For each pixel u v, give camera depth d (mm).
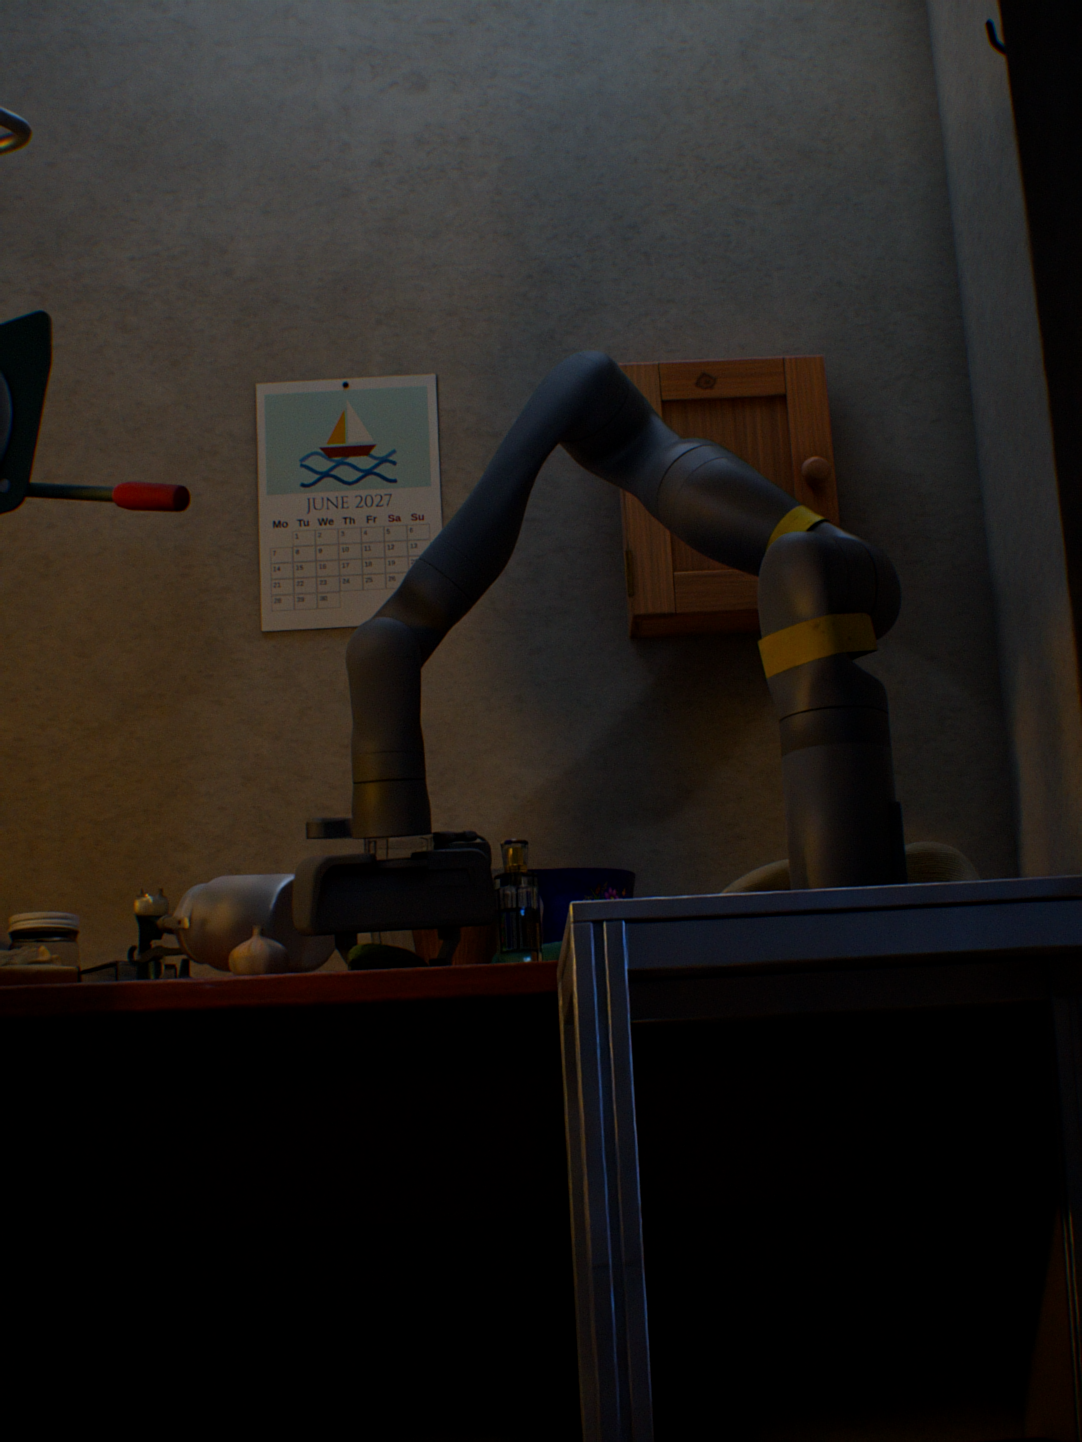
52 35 3152
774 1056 2852
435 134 3122
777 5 3166
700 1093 2842
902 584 2996
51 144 3118
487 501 2487
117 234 3090
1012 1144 2793
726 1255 2822
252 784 2938
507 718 2957
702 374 2957
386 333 3062
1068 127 468
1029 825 2842
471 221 3096
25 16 3159
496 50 3149
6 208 3098
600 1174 1917
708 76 3143
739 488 2314
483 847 2533
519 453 2489
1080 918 1974
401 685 2457
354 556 2996
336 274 3079
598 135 3123
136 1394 2782
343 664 2970
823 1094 2843
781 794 2939
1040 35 486
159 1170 2818
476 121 3126
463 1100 2839
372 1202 2813
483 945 2598
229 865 2917
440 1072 2846
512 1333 2801
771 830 2930
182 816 2929
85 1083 2839
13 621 2979
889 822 2136
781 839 2927
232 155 3115
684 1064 2849
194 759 2944
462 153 3116
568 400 2485
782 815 2934
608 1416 1877
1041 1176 2636
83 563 2996
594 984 1950
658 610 2892
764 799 2938
